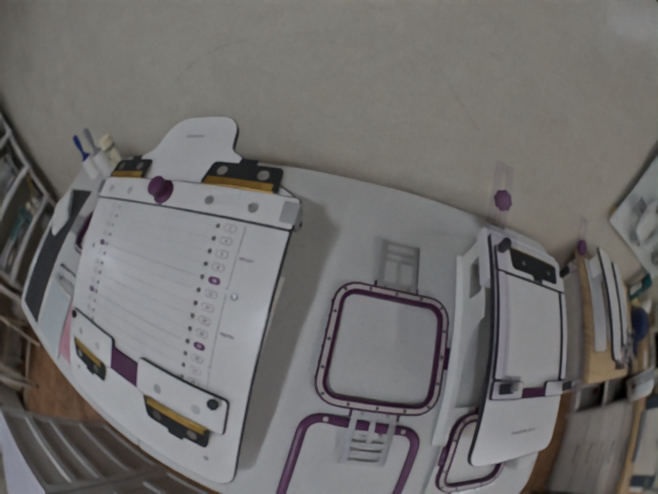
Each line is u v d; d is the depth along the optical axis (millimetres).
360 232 540
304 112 510
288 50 366
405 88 394
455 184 572
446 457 321
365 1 233
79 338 296
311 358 429
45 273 457
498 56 235
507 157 435
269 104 502
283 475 325
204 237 326
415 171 582
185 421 267
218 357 297
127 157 733
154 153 361
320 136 564
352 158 603
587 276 453
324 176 607
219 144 353
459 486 285
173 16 243
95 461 429
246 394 288
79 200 591
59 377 869
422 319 463
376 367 424
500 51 222
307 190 586
